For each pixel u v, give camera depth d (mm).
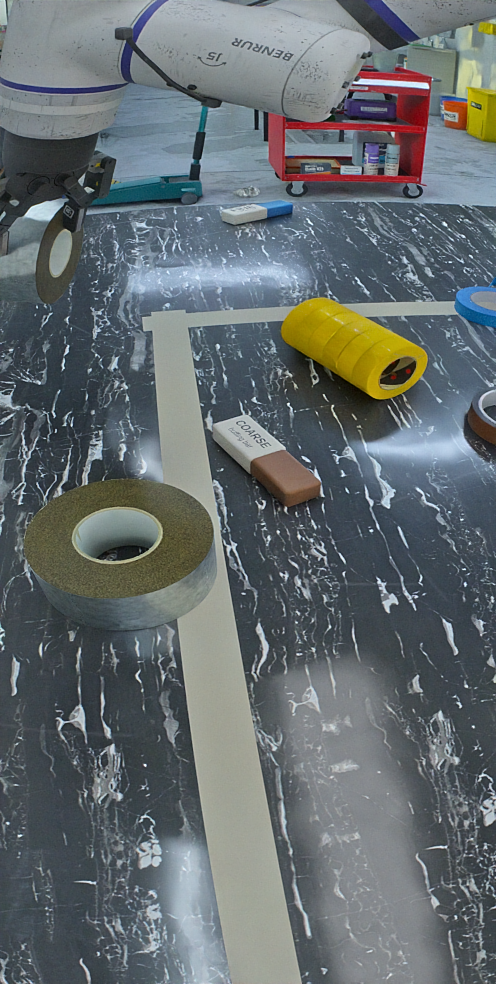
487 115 4059
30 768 433
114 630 518
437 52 4636
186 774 433
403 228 1076
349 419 694
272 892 367
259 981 316
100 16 325
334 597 539
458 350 789
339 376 748
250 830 402
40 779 427
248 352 782
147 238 1041
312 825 404
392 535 584
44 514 531
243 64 348
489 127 4163
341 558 567
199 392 728
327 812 410
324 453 658
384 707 468
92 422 695
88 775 431
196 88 382
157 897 364
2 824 400
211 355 779
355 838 395
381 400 717
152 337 810
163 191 2914
